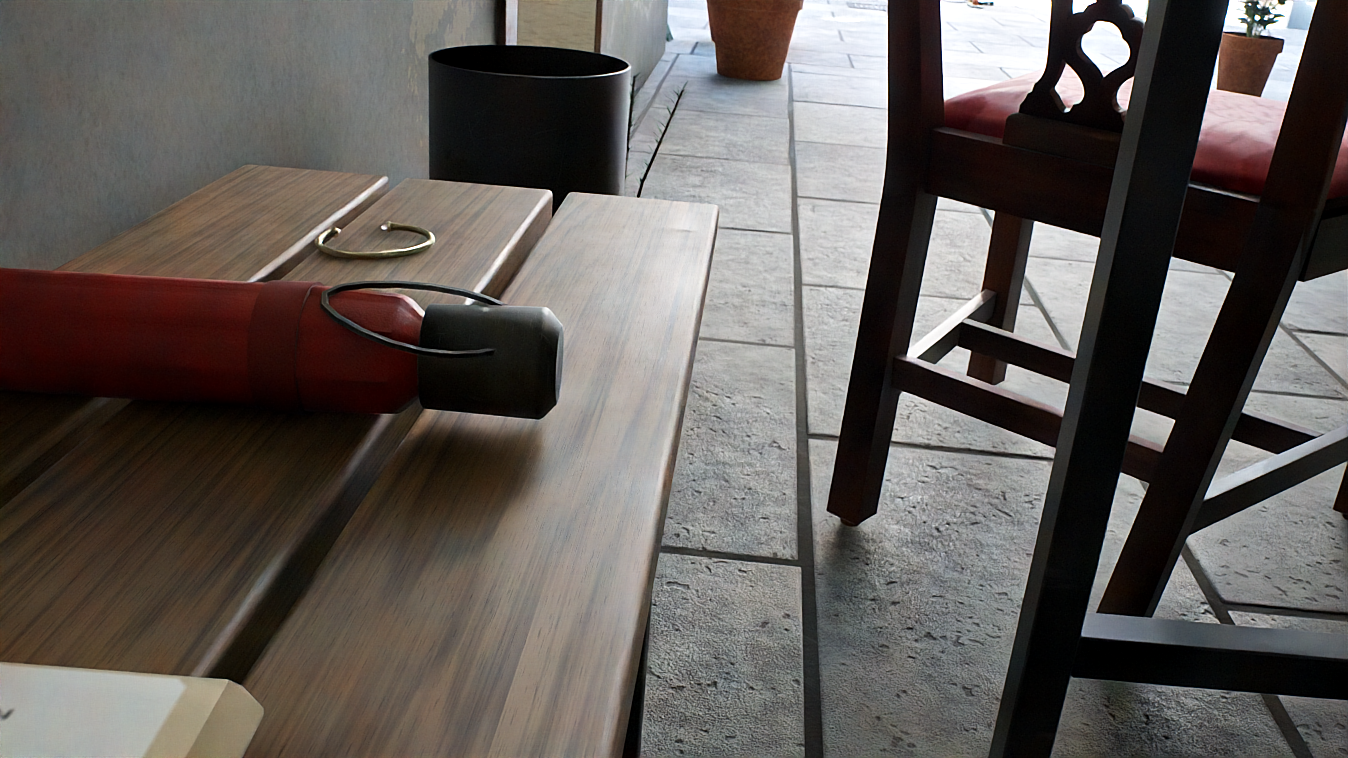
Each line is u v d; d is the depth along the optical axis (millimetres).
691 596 1200
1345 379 1893
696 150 3100
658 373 542
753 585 1226
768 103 3812
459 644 346
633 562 394
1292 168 997
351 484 442
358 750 303
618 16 3144
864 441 1316
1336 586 1299
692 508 1367
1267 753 1033
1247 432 1339
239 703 294
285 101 993
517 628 356
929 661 1127
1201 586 1285
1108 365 718
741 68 4193
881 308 1292
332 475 434
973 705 1070
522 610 364
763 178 2861
